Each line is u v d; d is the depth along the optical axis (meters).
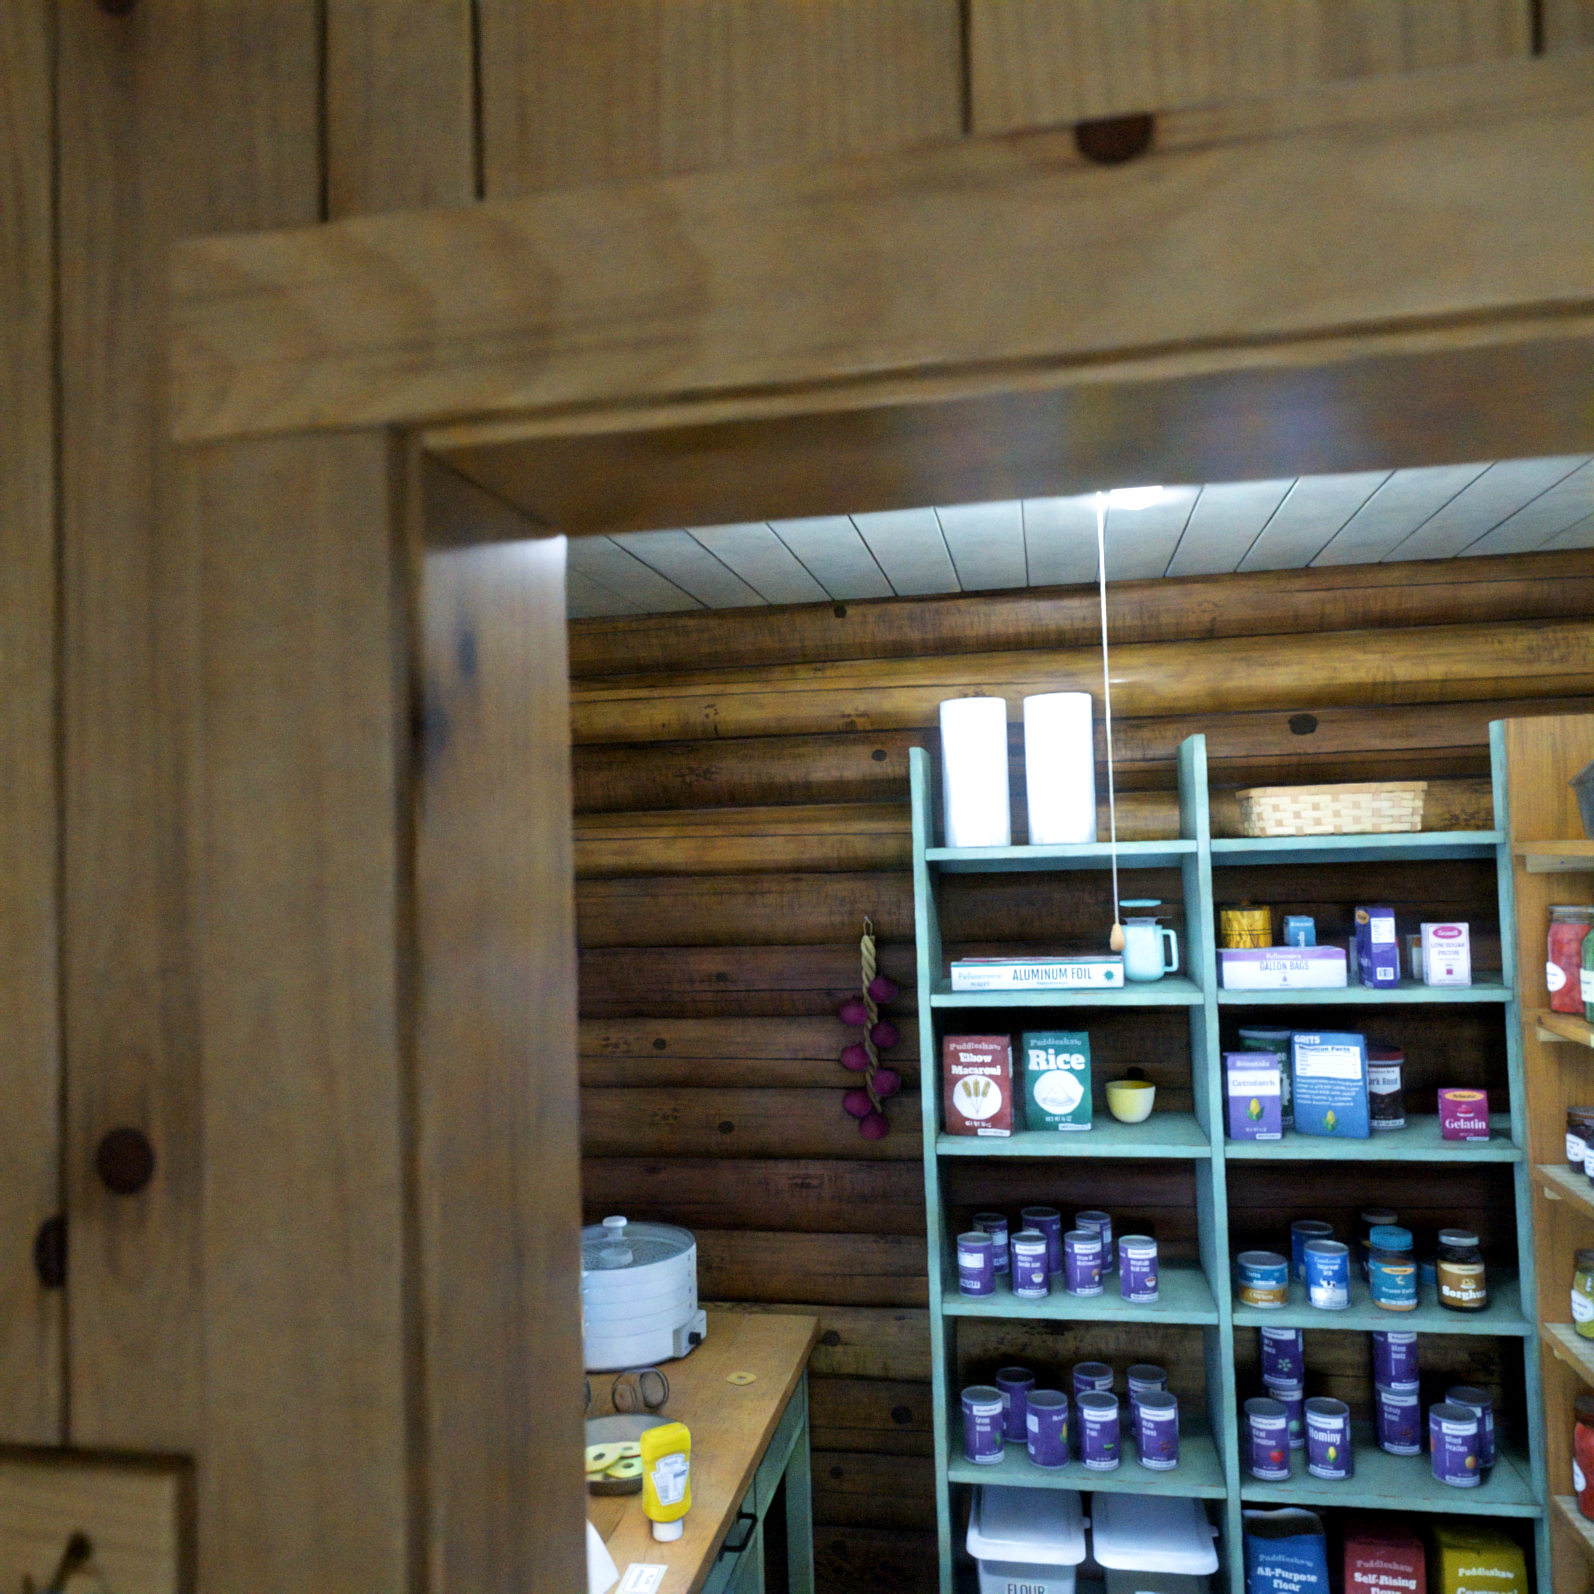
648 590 2.610
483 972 0.525
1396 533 2.323
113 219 0.518
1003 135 0.435
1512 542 2.425
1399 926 2.529
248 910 0.478
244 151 0.508
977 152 0.436
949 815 2.446
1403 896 2.514
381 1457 0.460
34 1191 0.509
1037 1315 2.322
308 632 0.477
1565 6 0.417
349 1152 0.467
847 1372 2.698
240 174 0.508
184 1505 0.483
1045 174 0.431
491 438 0.484
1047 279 0.430
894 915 2.705
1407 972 2.498
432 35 0.494
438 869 0.490
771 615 2.778
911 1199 2.676
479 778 0.528
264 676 0.480
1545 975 2.161
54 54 0.530
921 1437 2.656
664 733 2.839
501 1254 0.531
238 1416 0.471
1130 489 0.577
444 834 0.496
